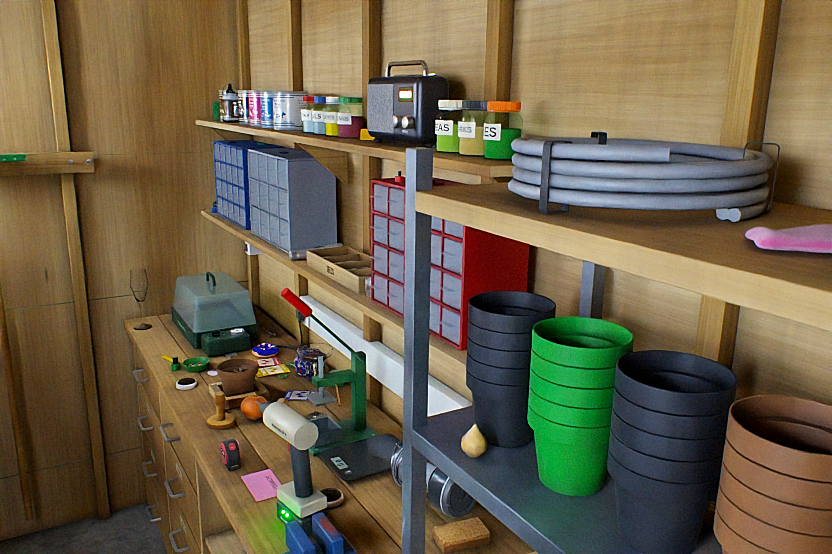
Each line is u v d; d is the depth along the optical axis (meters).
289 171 2.133
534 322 0.989
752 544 0.659
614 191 0.785
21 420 2.860
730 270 0.584
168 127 2.894
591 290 1.250
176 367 2.405
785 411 0.732
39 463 2.933
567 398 0.880
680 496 0.763
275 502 1.646
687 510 0.778
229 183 2.699
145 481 3.185
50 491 2.982
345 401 2.191
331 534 1.325
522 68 1.452
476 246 1.358
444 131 1.417
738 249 0.655
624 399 0.781
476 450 1.012
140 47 2.774
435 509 1.629
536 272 1.489
